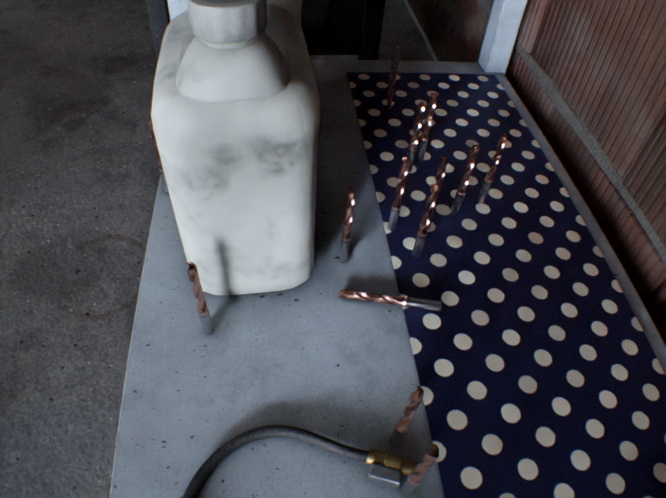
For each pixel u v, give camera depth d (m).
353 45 0.926
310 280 0.512
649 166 0.544
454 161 0.649
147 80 1.173
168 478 0.374
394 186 0.610
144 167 0.959
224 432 0.403
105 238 0.833
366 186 0.611
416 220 0.573
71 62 1.227
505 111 0.739
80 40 1.310
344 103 0.730
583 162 0.679
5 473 0.565
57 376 0.661
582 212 0.602
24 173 0.934
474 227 0.571
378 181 0.615
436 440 0.405
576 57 0.675
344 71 0.793
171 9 0.687
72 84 1.155
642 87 0.546
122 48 1.280
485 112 0.733
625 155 0.589
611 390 0.439
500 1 0.738
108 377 0.667
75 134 1.022
